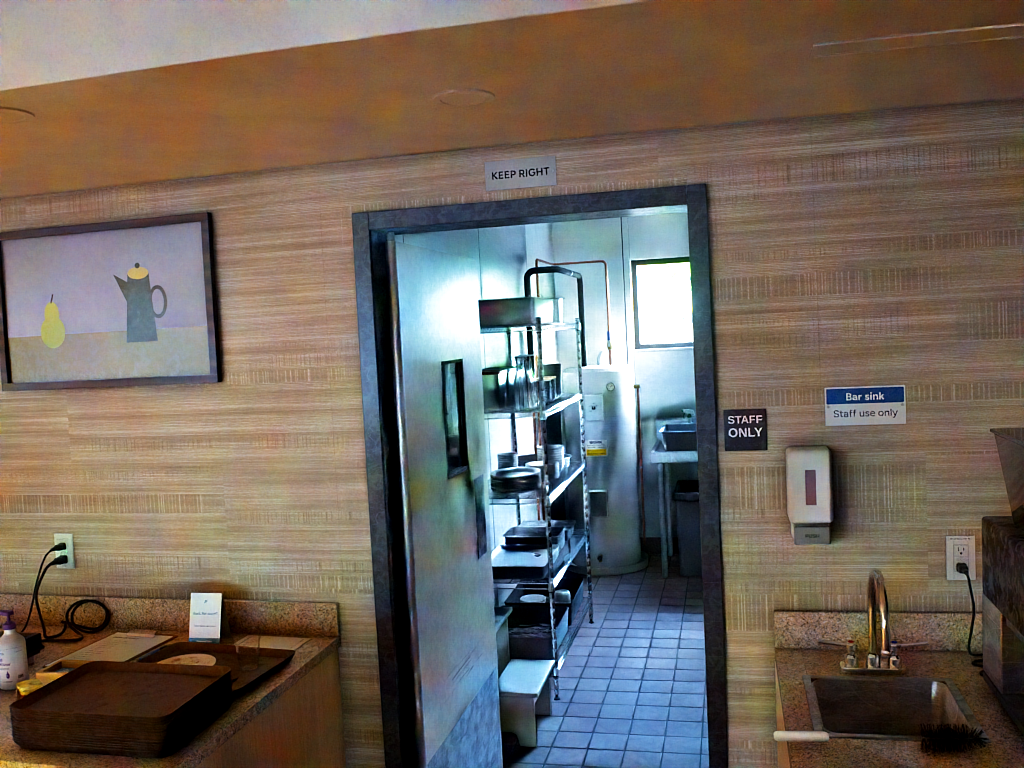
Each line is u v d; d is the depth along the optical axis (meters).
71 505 2.912
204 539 2.809
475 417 3.436
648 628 5.394
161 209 2.776
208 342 2.740
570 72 1.833
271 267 2.705
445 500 3.051
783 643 2.414
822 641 2.242
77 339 2.859
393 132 2.289
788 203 2.368
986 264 2.269
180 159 2.466
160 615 2.838
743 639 2.459
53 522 2.931
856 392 2.355
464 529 3.246
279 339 2.713
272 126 2.154
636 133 2.444
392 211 2.598
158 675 2.223
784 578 2.425
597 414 6.589
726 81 1.957
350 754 2.741
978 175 2.261
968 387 2.295
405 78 1.815
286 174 2.677
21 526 2.961
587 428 6.630
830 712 2.190
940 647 2.325
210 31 1.619
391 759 2.699
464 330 3.340
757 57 1.786
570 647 5.139
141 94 1.817
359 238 2.625
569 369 6.737
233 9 1.606
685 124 2.365
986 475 2.297
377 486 2.657
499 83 1.888
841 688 2.181
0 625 2.959
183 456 2.809
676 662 4.826
